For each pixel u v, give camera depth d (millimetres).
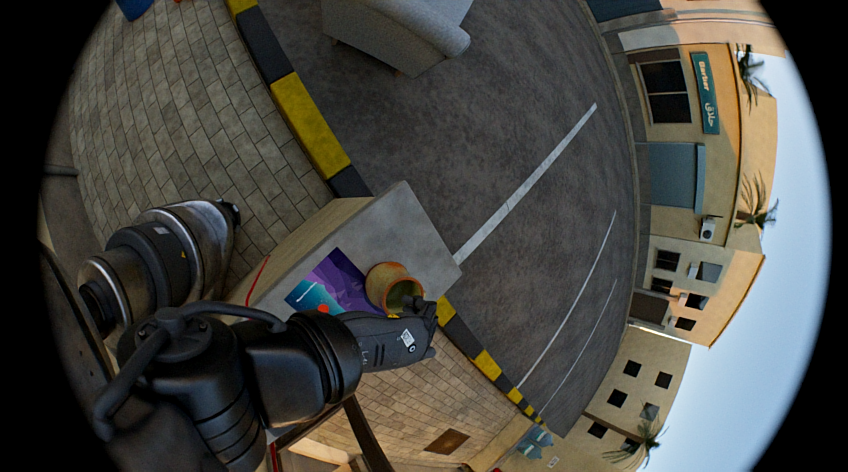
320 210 1036
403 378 1531
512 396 2361
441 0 838
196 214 539
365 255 364
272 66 724
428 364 1646
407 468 1641
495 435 2708
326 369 103
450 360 1774
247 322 91
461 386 1925
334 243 334
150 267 251
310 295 319
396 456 1619
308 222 918
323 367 99
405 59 966
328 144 968
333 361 103
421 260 425
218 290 650
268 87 794
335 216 602
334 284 340
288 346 86
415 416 1663
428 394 1702
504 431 2740
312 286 320
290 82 799
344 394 102
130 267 179
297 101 842
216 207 629
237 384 54
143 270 224
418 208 407
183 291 381
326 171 985
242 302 444
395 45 862
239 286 734
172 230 384
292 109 838
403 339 159
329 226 528
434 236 434
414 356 170
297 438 871
